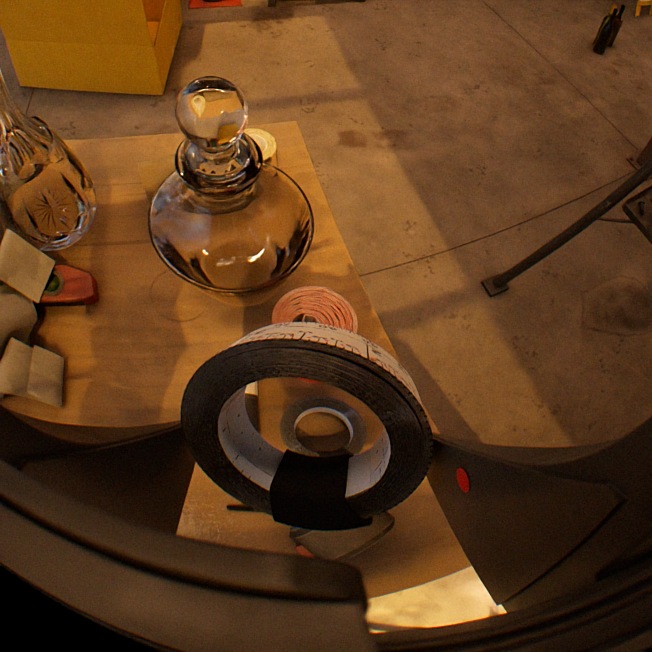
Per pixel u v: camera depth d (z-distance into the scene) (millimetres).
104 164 409
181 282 323
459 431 735
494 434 727
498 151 1713
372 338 319
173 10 1835
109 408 185
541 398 825
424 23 2510
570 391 839
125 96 1549
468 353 956
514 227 1385
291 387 261
